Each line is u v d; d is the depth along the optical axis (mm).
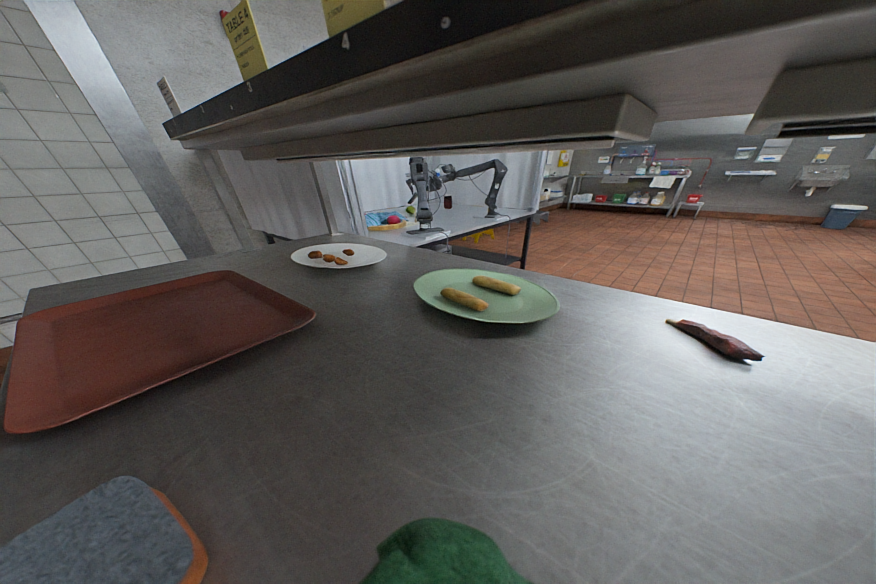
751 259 2917
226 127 477
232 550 185
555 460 237
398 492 216
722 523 193
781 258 2929
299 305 478
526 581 165
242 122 430
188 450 251
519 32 155
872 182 3897
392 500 211
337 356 373
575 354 367
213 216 1901
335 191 1039
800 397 294
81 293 584
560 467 231
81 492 220
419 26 185
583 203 5884
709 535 187
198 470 234
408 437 259
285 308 487
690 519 196
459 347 386
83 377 341
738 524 193
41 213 1398
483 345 389
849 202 4094
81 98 1361
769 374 326
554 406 289
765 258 2938
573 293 540
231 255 824
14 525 200
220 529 196
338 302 522
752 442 248
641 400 294
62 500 215
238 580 171
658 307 481
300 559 180
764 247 3307
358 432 265
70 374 346
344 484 222
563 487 217
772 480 219
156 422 280
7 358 1482
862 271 2553
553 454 241
